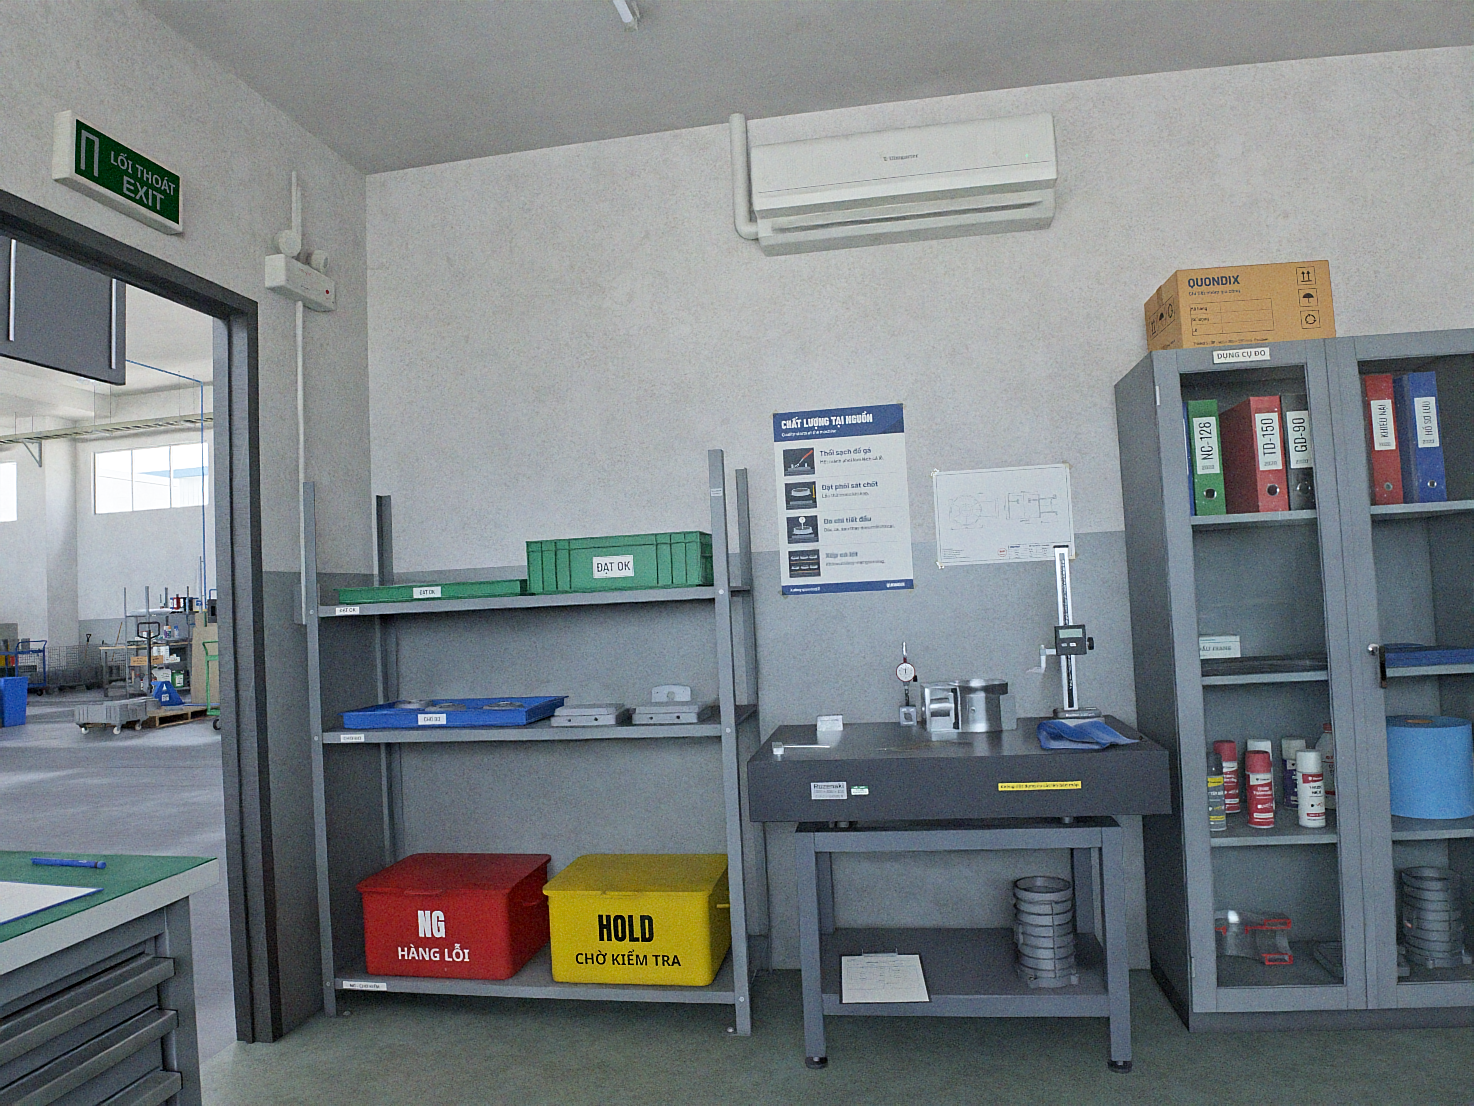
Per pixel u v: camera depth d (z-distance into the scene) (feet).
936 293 9.872
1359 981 7.534
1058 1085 7.189
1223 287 8.179
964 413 9.777
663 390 10.324
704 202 10.331
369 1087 7.654
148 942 4.330
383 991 9.668
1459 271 9.010
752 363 10.171
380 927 9.123
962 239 9.848
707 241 10.308
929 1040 8.084
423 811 10.603
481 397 10.678
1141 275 9.531
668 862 9.540
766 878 9.772
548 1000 9.319
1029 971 7.679
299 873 9.112
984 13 8.458
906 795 7.434
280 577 9.137
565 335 10.539
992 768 7.333
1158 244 9.513
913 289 9.914
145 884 4.163
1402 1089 6.673
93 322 22.822
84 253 7.120
